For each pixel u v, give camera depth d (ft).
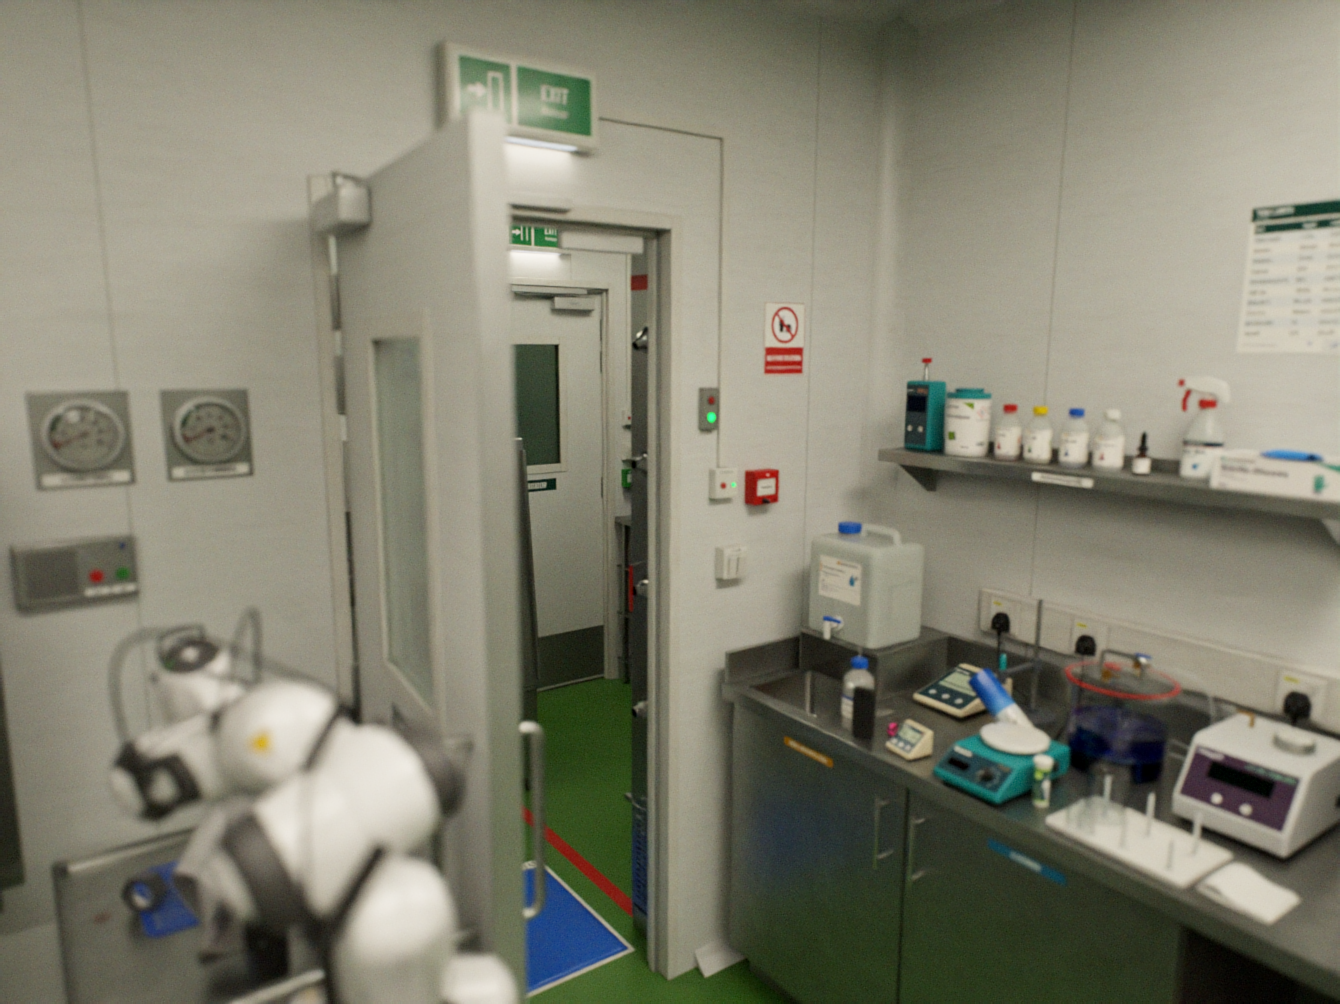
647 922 8.917
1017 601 8.057
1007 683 7.790
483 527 4.002
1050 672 7.925
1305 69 6.111
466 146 3.793
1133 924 5.411
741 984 8.673
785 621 8.961
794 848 7.808
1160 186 6.914
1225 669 6.718
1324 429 6.209
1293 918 4.928
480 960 3.439
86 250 5.305
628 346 15.714
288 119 5.813
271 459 6.035
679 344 7.762
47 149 5.139
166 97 5.425
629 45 7.115
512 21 6.557
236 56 5.602
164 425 5.642
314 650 6.371
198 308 5.671
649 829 8.640
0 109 5.000
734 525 8.413
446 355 4.248
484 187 3.788
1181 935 5.220
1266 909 4.964
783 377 8.503
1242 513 6.667
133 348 5.504
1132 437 7.259
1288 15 6.161
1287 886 5.220
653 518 8.097
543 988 8.601
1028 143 7.739
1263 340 6.447
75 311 5.315
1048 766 6.044
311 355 6.088
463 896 4.732
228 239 5.713
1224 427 6.710
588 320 15.455
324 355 6.123
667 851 8.508
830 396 8.885
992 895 6.203
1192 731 7.003
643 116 7.222
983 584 8.507
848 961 7.403
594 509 16.046
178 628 4.237
